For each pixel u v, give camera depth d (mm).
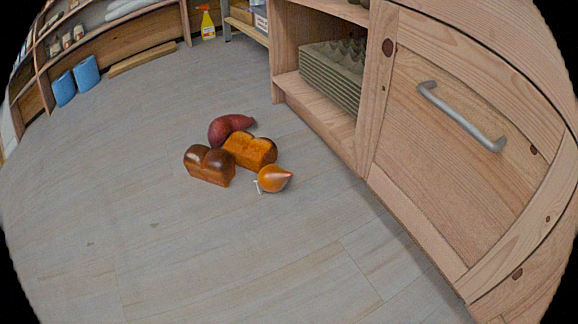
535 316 148
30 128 1066
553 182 157
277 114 912
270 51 804
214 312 462
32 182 695
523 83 174
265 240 585
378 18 349
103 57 1307
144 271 513
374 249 560
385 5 322
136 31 1342
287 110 927
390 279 505
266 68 1172
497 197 265
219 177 657
